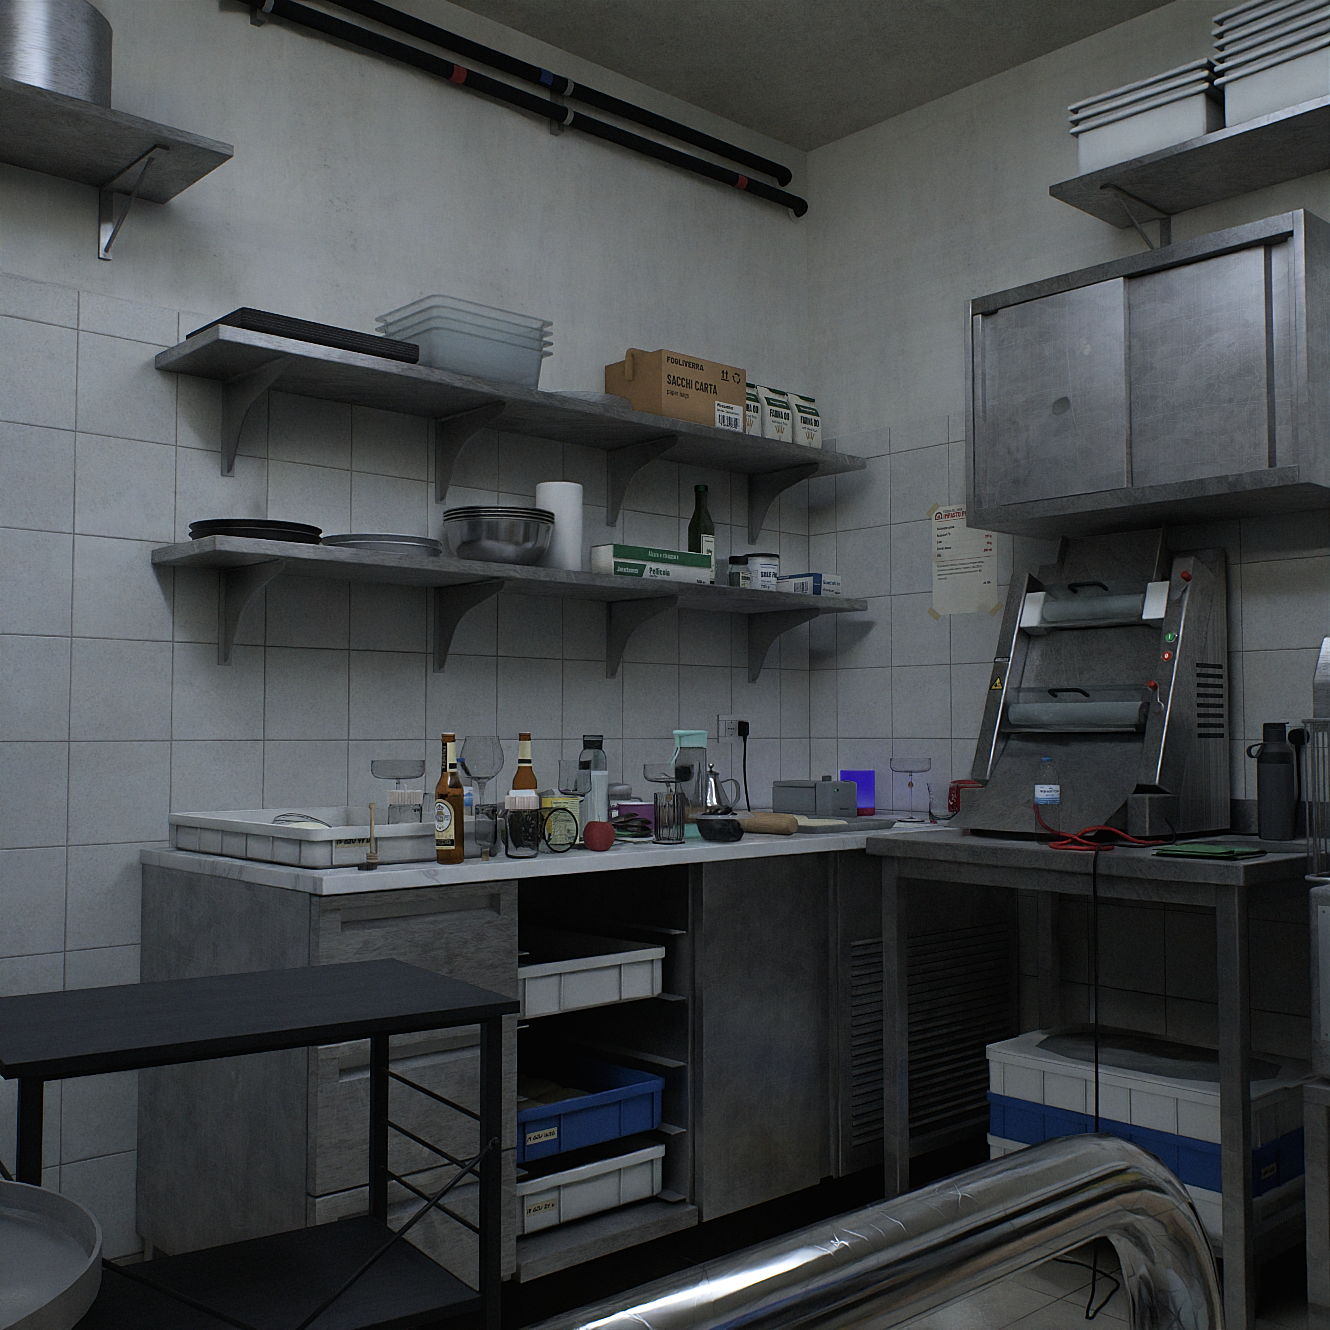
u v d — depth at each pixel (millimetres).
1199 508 3039
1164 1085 2745
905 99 3882
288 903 2298
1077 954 3462
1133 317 3044
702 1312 221
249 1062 2382
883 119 4009
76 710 2702
